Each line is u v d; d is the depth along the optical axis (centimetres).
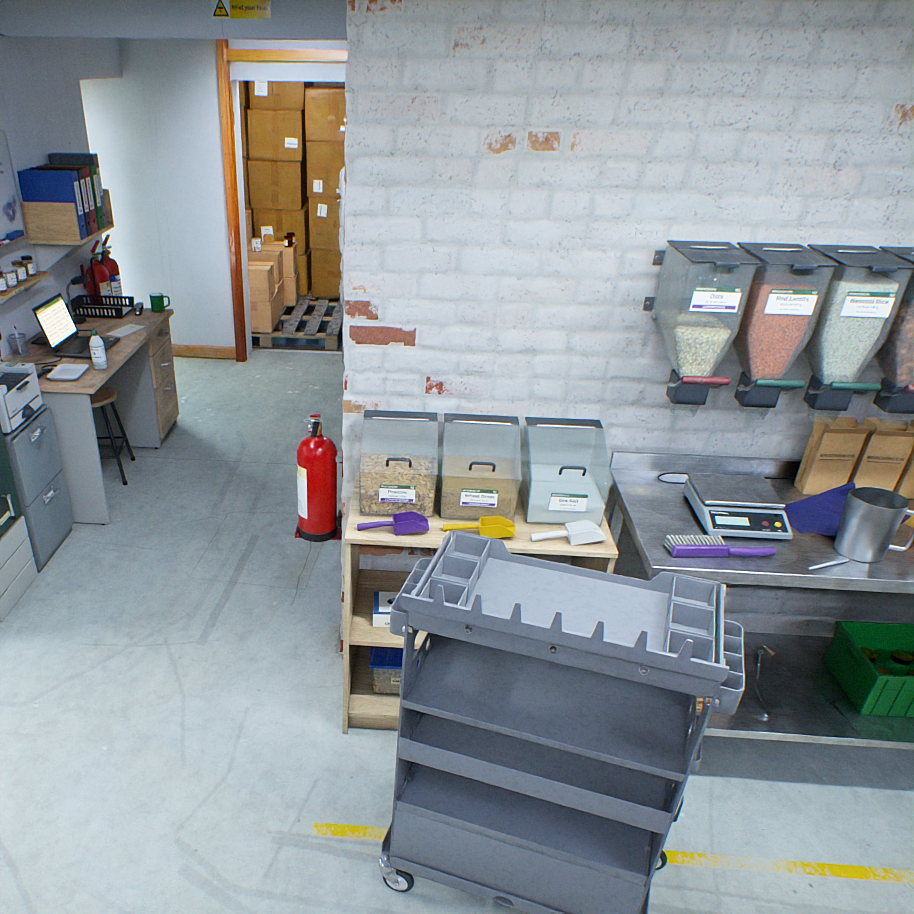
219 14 347.3
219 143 557.3
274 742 284.7
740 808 261.8
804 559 222.3
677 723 190.4
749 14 201.7
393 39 211.2
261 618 347.0
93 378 380.5
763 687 271.5
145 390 472.8
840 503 250.1
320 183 693.9
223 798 263.1
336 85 710.9
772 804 263.3
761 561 221.2
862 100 209.7
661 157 220.9
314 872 239.7
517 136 221.1
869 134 213.4
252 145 688.0
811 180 220.3
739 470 265.8
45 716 294.6
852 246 222.3
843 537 222.6
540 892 210.5
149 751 280.4
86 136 489.5
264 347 661.1
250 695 305.4
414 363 258.4
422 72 214.6
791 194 223.1
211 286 611.8
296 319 686.3
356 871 240.1
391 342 255.6
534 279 241.3
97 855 244.0
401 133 222.9
